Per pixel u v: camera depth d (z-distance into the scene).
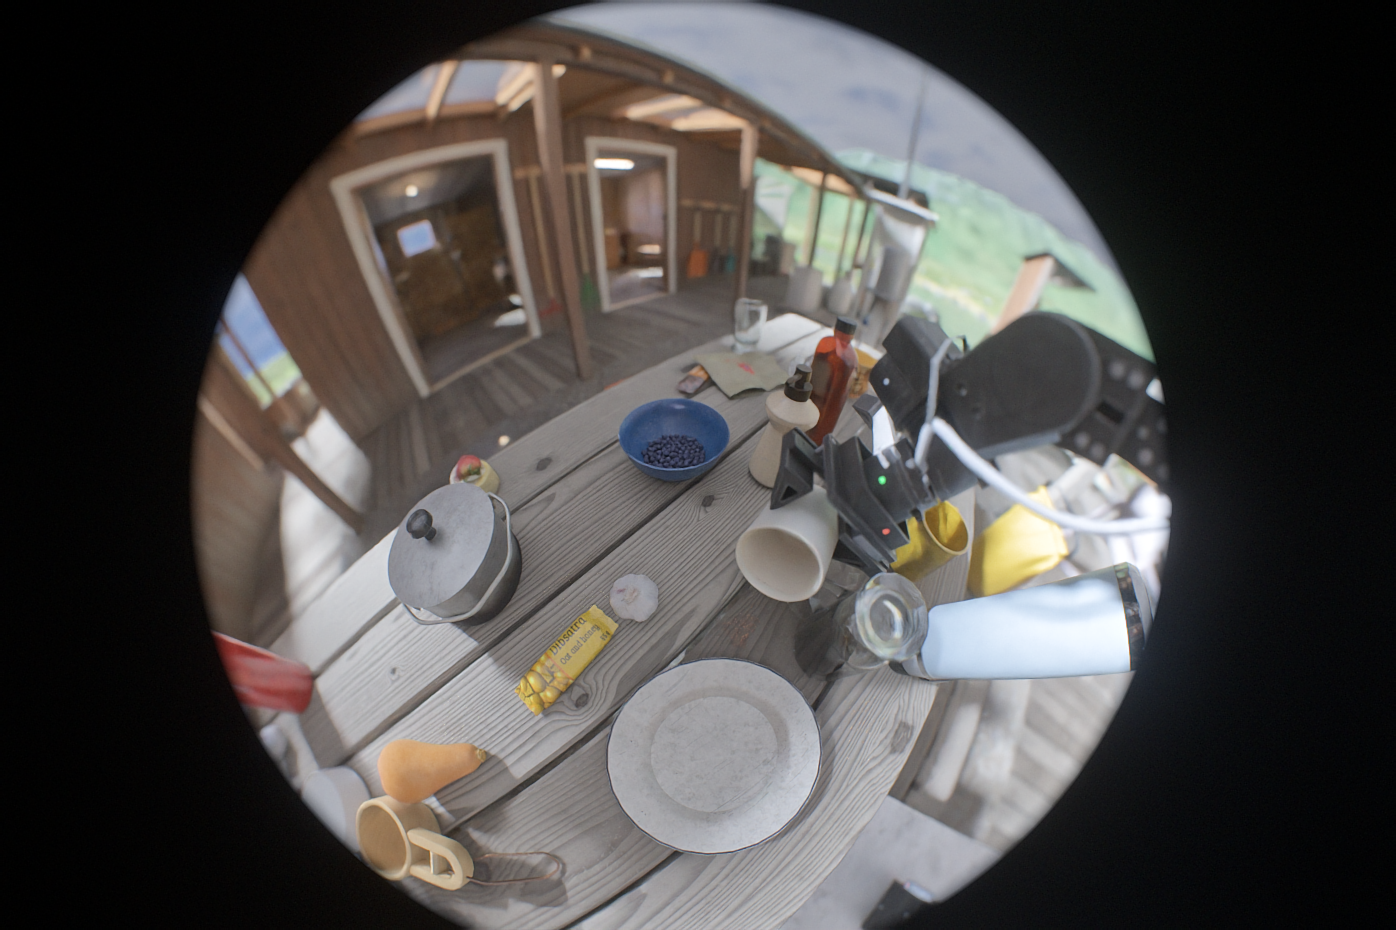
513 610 0.284
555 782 0.170
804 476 0.209
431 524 0.222
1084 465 0.571
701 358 0.587
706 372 0.574
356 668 0.193
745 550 0.258
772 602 0.299
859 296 1.696
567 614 0.287
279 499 1.209
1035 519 0.376
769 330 0.798
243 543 0.666
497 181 1.329
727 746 0.200
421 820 0.093
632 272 4.939
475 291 3.584
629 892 0.102
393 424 1.797
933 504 0.154
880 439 0.215
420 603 0.195
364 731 0.146
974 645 0.144
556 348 2.404
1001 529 0.462
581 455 0.441
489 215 3.050
